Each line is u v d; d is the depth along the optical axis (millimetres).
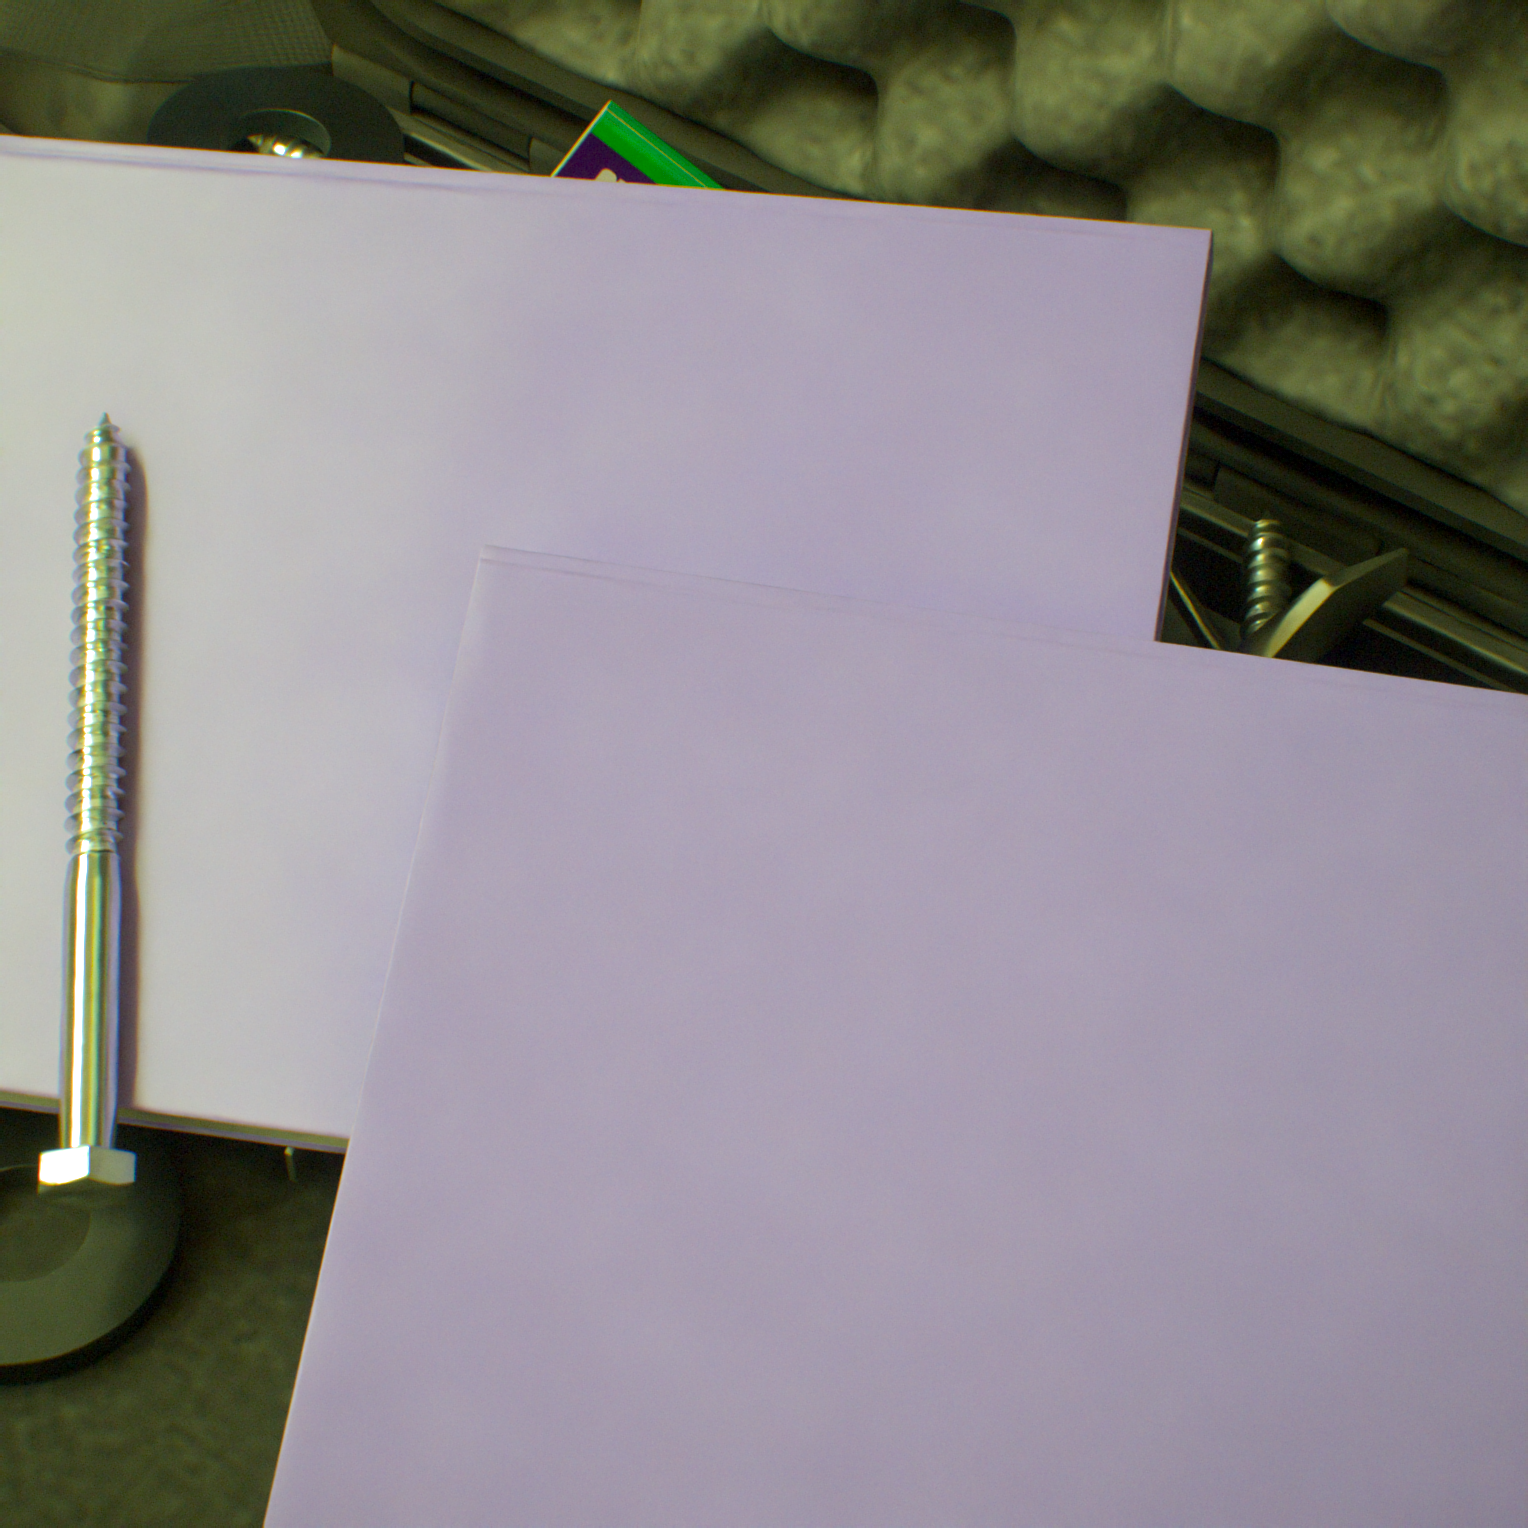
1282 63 570
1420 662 614
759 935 510
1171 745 519
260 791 546
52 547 568
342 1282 491
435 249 582
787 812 517
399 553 560
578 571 534
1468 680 609
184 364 580
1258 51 568
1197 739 520
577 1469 479
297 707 551
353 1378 485
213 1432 520
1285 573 611
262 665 555
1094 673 524
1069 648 526
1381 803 515
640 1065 502
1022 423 555
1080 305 562
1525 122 552
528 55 674
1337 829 513
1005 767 519
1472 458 597
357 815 542
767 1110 499
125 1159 516
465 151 685
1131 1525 474
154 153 598
